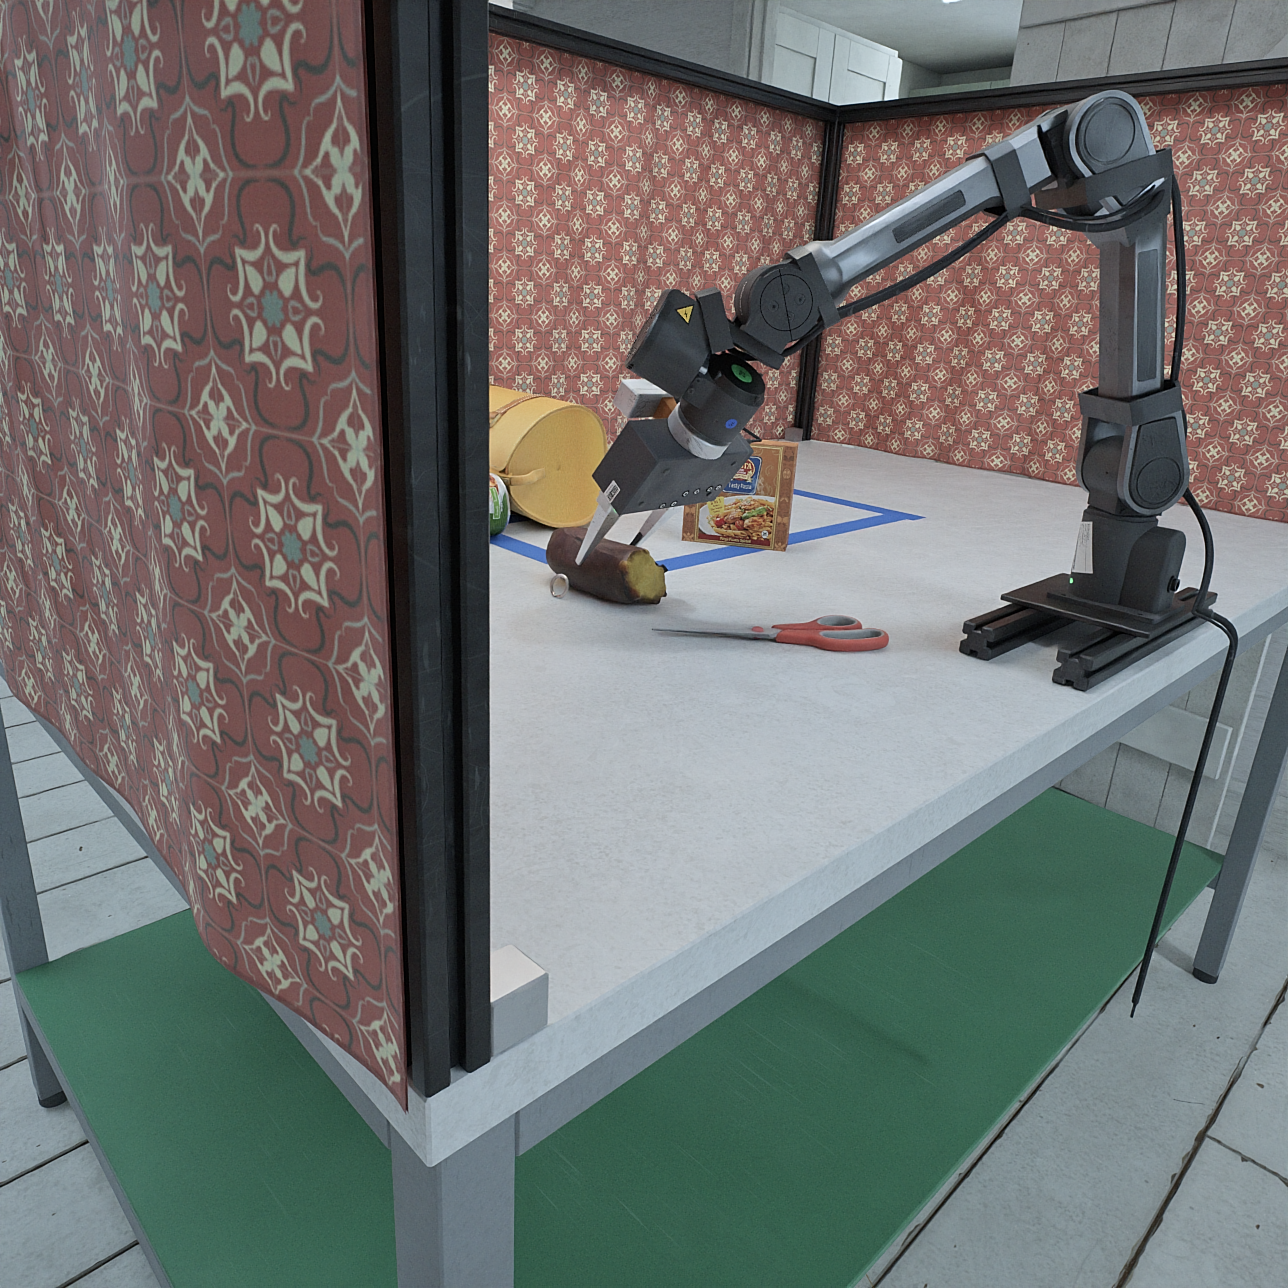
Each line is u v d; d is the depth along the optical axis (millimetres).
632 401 836
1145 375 827
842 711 727
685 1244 936
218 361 316
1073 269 1693
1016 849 1660
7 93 434
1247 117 1468
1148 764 2176
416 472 282
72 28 363
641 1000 441
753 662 815
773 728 692
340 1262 900
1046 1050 1210
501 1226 431
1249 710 2002
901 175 1889
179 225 312
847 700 748
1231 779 2192
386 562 285
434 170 267
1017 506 1540
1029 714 741
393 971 339
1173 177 774
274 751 356
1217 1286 1172
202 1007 1201
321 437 293
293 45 258
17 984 1240
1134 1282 1171
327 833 348
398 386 274
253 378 305
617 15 2996
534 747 643
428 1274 421
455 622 313
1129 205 757
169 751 447
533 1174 1001
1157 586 863
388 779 311
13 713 2463
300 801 354
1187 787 2115
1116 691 807
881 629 917
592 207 1620
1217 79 1447
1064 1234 1227
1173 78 1493
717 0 2732
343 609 308
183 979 1246
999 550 1248
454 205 269
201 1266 889
